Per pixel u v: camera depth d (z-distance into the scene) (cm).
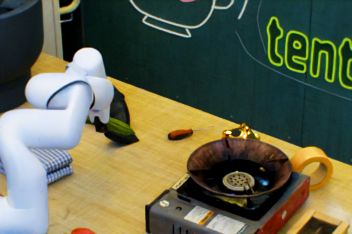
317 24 340.6
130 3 391.8
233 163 252.8
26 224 201.0
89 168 271.2
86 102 208.0
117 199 258.4
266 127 376.3
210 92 386.3
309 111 359.9
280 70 359.7
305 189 252.9
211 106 389.4
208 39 374.7
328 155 363.6
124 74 412.3
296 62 352.2
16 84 296.4
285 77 359.7
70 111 201.8
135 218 251.1
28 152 200.9
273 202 242.1
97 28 410.0
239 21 361.4
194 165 249.0
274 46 356.5
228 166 257.7
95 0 403.3
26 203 200.1
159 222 239.4
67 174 267.0
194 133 287.2
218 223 234.1
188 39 381.1
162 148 280.1
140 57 401.9
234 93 378.7
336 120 354.0
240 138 257.7
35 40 290.3
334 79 346.5
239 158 256.2
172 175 268.2
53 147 202.6
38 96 209.2
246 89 374.0
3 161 199.9
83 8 409.4
